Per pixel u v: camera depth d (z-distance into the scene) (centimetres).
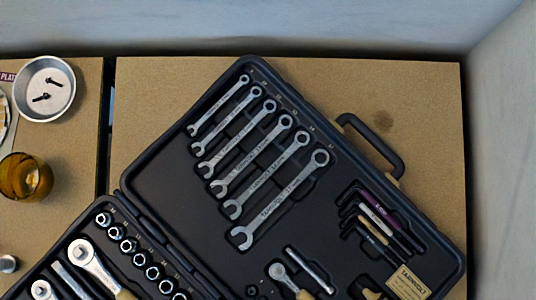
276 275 88.4
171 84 95.5
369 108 95.5
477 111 94.3
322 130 91.7
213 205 90.1
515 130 79.0
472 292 94.8
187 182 90.5
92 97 94.9
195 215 89.8
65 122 94.3
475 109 95.3
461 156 94.7
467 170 99.2
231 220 90.5
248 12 82.8
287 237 89.6
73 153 93.6
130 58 96.0
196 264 86.9
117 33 90.9
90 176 93.1
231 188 91.3
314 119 91.2
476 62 94.5
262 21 86.3
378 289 90.4
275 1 78.8
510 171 80.7
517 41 77.8
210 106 94.0
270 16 84.3
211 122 92.3
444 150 94.8
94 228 88.8
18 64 95.5
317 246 89.5
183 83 95.5
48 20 84.3
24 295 87.1
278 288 88.6
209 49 99.3
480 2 76.6
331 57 103.1
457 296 91.5
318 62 96.4
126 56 102.7
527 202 74.8
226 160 91.9
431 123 95.4
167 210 89.8
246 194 90.5
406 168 94.2
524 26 75.2
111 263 89.7
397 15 82.8
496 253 85.1
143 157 88.9
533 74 73.0
